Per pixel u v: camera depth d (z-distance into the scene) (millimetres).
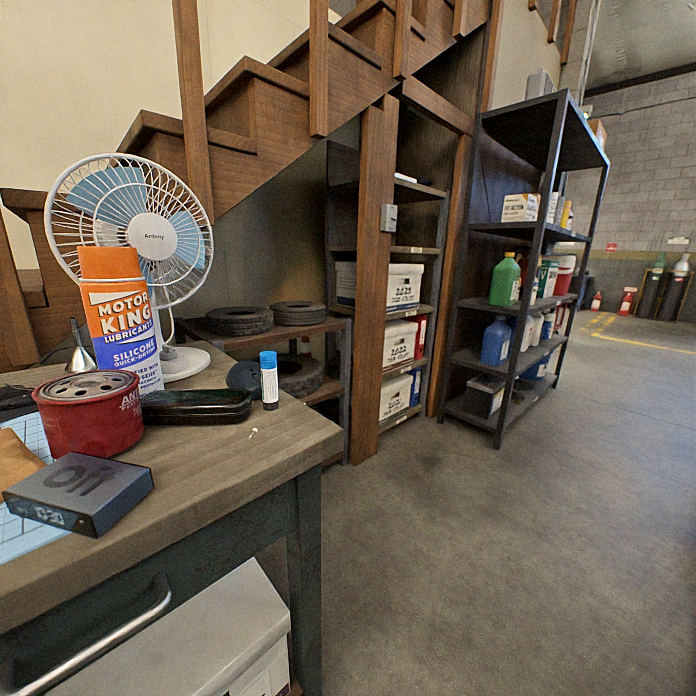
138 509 288
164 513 285
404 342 1795
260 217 1896
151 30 1327
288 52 1048
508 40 1661
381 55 1110
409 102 1294
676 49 4968
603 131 1974
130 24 1274
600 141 1968
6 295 571
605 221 6621
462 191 1709
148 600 319
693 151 5474
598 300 6826
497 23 1484
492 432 1791
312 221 2165
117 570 263
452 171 1803
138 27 1295
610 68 5614
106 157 471
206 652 469
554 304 1925
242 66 807
